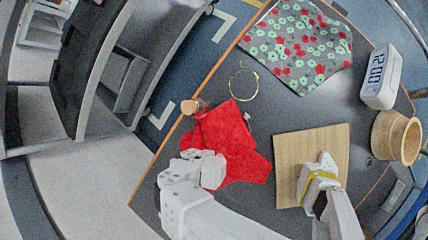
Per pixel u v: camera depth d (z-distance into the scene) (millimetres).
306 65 220
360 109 205
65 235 199
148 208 377
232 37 745
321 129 226
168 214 99
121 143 720
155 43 668
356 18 491
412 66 343
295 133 242
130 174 597
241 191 292
